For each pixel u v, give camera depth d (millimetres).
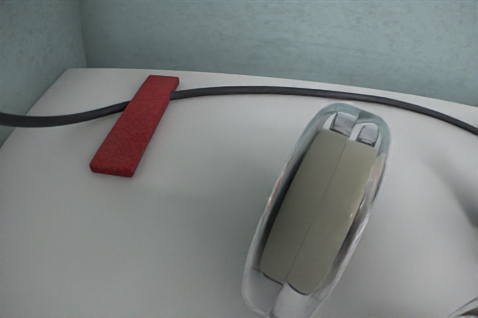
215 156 177
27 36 174
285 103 232
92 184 148
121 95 217
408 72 306
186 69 300
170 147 178
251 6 260
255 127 203
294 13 265
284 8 262
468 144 221
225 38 280
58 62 230
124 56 287
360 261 131
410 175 182
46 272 106
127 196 146
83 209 135
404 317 109
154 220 137
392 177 179
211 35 278
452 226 151
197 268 121
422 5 254
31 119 135
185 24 269
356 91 263
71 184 146
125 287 110
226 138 191
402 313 111
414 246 140
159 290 111
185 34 276
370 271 128
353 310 112
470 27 264
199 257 126
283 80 262
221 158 176
